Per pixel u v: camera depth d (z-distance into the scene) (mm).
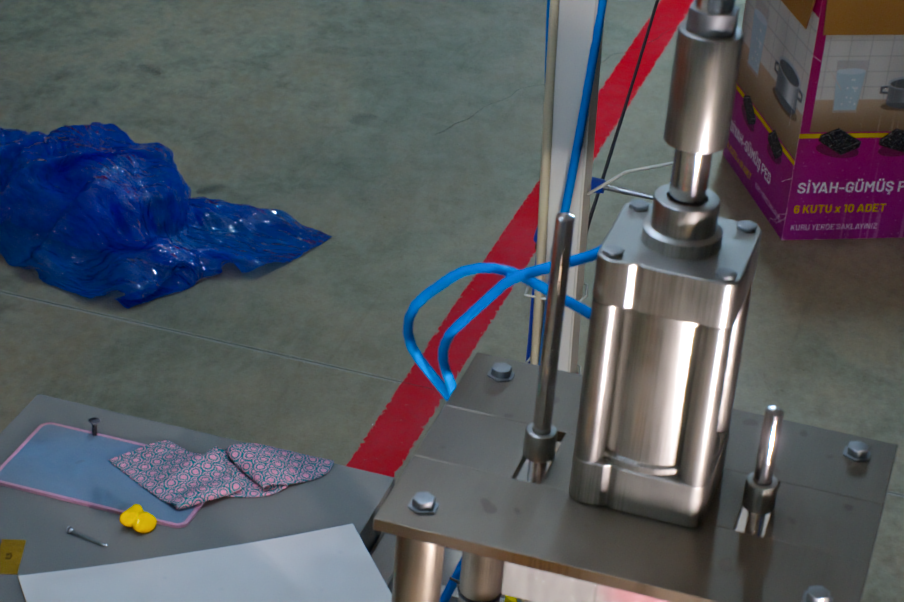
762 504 1795
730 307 1672
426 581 1787
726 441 1832
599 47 2471
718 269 1672
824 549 1762
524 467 2439
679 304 1681
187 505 2289
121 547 2231
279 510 2311
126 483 2328
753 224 1748
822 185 5056
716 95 1632
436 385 2037
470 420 1897
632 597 1839
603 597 1848
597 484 1782
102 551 2222
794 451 1892
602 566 1717
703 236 1693
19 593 2150
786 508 1811
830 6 4802
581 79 2494
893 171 5074
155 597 2157
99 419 2399
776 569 1731
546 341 1793
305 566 2220
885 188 5094
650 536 1759
